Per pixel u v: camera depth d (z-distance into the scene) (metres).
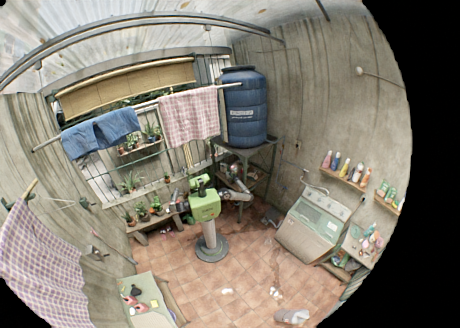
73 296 0.156
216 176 2.279
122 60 1.234
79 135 0.563
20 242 0.130
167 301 0.851
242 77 1.186
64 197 0.915
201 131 0.845
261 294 0.756
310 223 0.887
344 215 0.628
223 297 0.893
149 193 1.892
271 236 1.535
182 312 0.755
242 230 1.825
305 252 0.854
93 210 1.377
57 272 0.208
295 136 1.355
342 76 0.558
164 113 0.730
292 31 0.810
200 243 1.760
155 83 1.429
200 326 0.510
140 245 1.878
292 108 1.277
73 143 0.556
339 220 0.673
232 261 1.384
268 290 0.769
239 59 1.704
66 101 1.058
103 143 0.665
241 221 1.991
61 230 0.644
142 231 1.937
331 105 0.794
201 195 1.143
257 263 1.223
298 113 1.221
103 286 0.603
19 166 0.458
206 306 0.809
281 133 1.552
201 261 1.498
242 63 1.693
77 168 1.424
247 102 1.276
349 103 0.584
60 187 0.916
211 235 1.347
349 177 0.636
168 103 0.725
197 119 0.815
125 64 1.265
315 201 1.059
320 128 0.998
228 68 1.297
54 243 0.318
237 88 1.248
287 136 1.473
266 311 0.470
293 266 0.918
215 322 0.540
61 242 0.362
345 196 0.722
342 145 0.763
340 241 0.626
